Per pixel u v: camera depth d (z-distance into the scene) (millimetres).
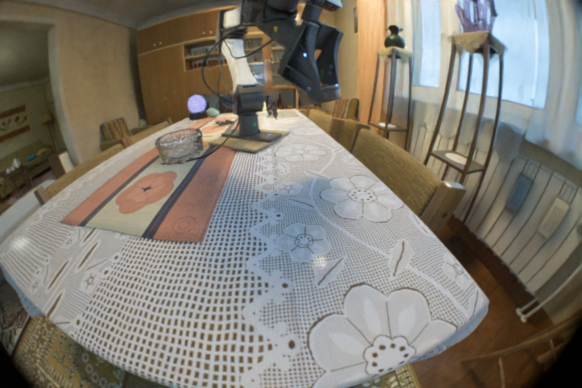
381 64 1429
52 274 72
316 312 105
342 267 143
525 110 385
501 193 503
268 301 116
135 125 2643
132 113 2533
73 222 159
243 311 107
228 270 144
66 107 1114
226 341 82
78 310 60
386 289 113
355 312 101
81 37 1067
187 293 115
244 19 301
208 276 136
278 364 69
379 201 230
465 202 760
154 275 125
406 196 313
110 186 272
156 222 194
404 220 188
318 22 220
